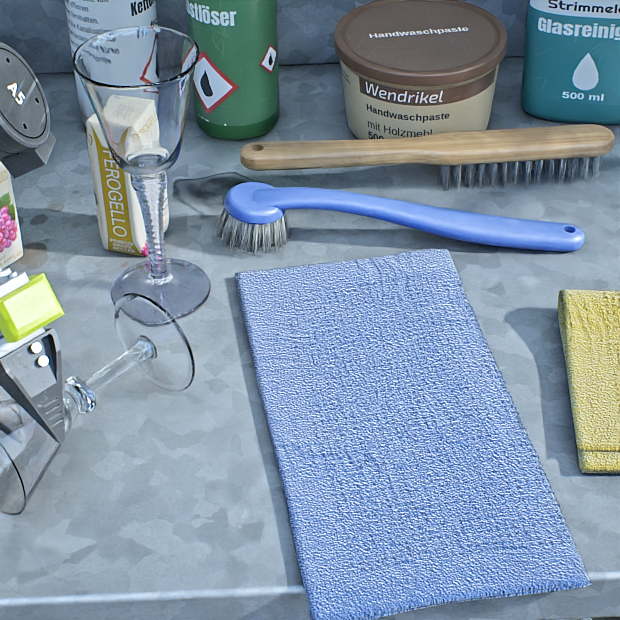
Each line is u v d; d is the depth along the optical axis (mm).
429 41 1014
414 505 742
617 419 783
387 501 745
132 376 835
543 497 746
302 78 1124
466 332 858
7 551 726
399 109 997
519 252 930
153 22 1017
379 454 773
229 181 1003
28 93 693
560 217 962
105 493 759
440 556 712
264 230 921
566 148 972
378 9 1057
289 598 706
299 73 1131
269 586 705
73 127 1068
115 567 717
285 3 1107
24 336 669
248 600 706
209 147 1042
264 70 1019
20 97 683
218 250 937
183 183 1003
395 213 918
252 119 1037
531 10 1019
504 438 782
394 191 991
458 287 895
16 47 1120
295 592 704
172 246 941
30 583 709
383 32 1026
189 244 943
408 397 810
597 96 1040
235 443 788
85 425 802
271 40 1013
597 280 904
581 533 730
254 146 968
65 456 782
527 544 718
